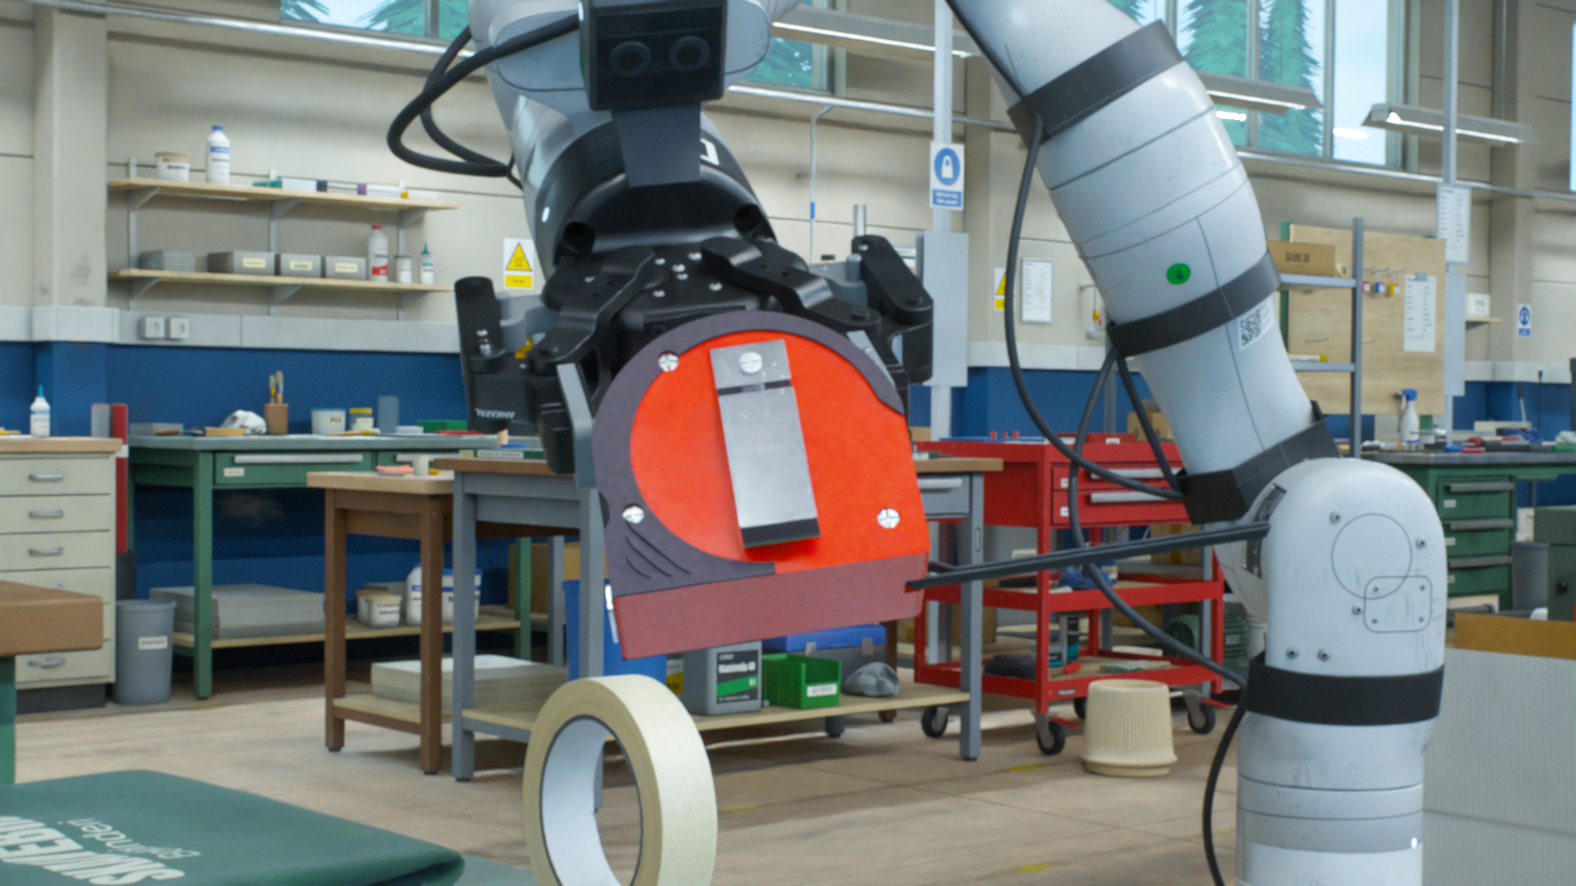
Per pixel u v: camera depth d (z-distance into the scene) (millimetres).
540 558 8990
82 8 7971
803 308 662
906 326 661
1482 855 2355
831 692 6228
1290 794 1099
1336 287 8057
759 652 6108
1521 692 2306
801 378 596
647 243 706
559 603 8746
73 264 8046
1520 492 14352
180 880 843
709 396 593
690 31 670
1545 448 8452
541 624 8805
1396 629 1091
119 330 8307
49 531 7372
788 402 587
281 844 935
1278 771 1103
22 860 918
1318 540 1084
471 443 8417
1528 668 2297
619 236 705
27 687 7352
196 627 7775
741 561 571
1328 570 1084
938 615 7364
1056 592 6831
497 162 858
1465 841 2370
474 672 6137
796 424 584
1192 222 1081
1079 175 1092
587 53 675
